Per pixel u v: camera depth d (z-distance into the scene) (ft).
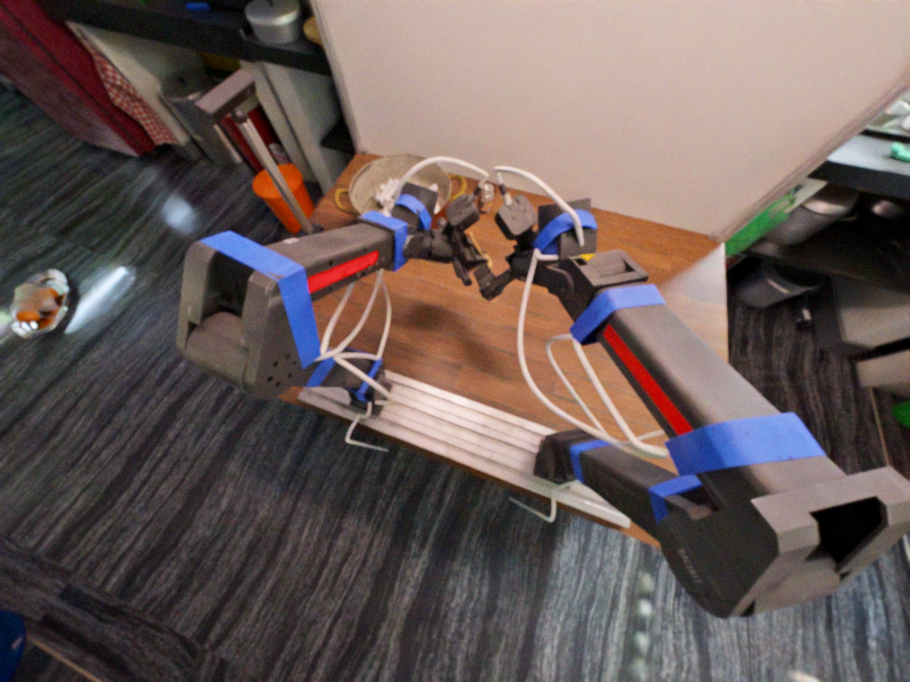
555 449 1.486
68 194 6.403
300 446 4.254
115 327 5.061
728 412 0.629
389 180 2.902
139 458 4.193
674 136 2.227
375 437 4.303
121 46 5.296
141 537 3.801
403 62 2.416
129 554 3.727
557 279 1.097
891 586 3.588
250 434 4.324
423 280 2.586
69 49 5.336
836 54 1.661
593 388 2.180
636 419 2.087
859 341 4.523
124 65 5.401
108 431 4.348
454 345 2.326
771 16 1.624
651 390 0.772
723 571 0.589
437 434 1.920
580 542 3.768
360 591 3.566
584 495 1.775
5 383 4.654
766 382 4.639
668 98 2.054
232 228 5.997
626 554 3.715
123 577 3.631
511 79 2.265
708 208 2.590
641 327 0.807
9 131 7.314
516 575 3.628
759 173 2.249
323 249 0.958
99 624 3.451
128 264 5.619
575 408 2.119
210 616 3.475
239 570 3.655
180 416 4.435
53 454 4.219
